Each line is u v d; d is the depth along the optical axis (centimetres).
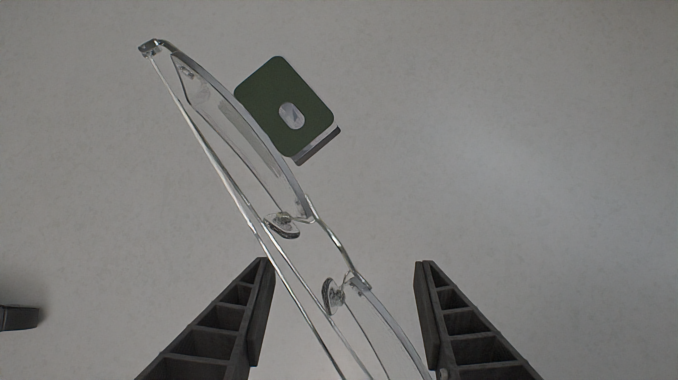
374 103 44.9
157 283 44.1
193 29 48.4
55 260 45.6
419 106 44.4
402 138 44.0
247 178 45.0
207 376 9.9
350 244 42.8
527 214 41.6
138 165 46.4
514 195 42.0
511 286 40.6
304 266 42.9
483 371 9.8
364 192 43.5
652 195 40.7
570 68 43.5
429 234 42.2
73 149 47.5
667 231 40.0
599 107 42.5
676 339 38.5
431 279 12.6
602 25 43.9
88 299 44.5
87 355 43.6
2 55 50.4
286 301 42.5
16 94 49.4
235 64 47.2
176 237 44.7
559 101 43.0
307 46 46.7
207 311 11.2
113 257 45.0
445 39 45.3
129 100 47.8
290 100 45.4
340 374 12.6
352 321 41.6
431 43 45.4
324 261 42.8
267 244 43.6
